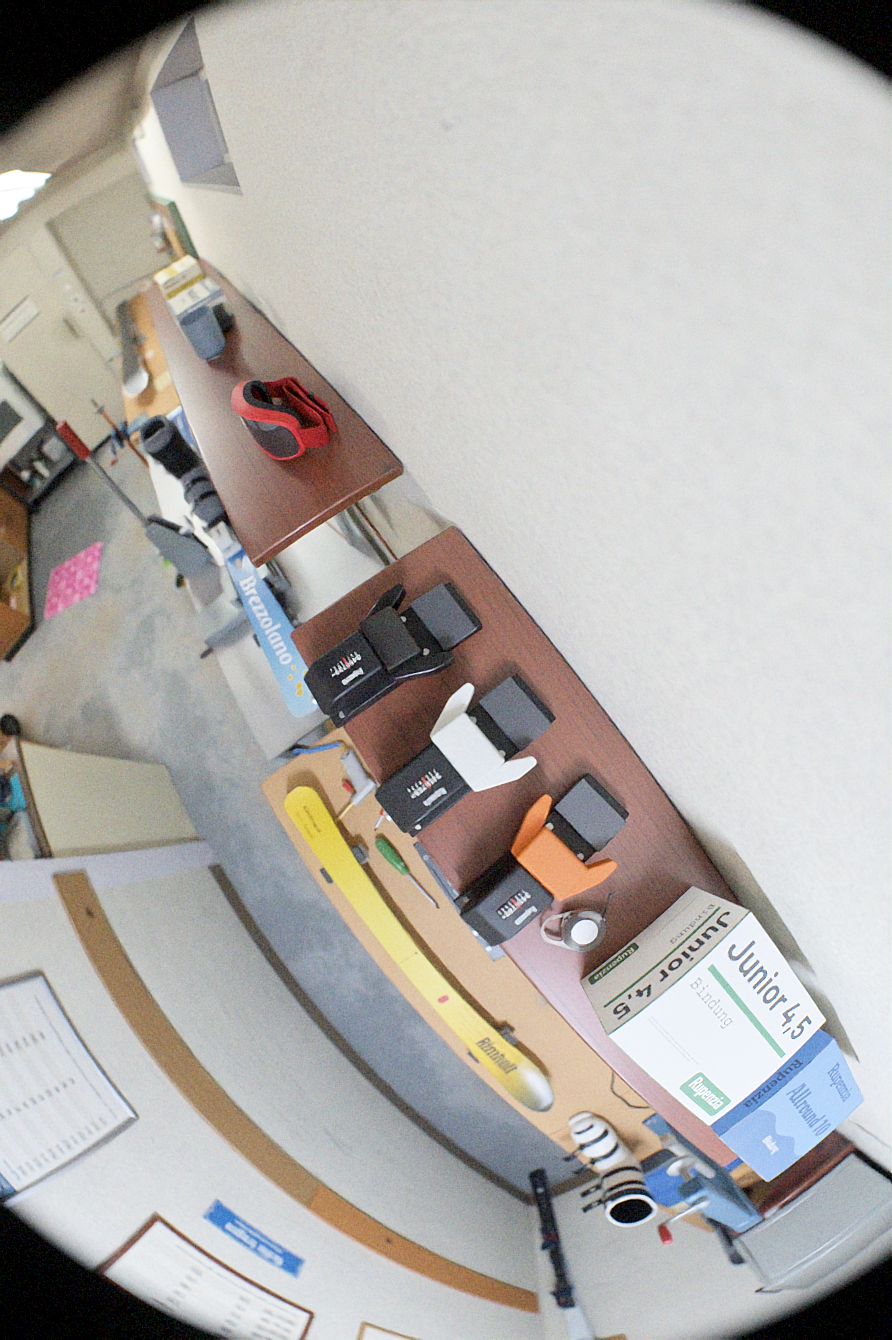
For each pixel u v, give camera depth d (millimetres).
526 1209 1062
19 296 909
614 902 409
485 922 355
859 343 70
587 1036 367
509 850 417
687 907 377
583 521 280
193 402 603
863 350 70
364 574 1227
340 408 576
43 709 1920
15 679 1973
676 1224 618
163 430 856
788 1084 235
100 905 917
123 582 2124
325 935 1667
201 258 840
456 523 523
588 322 157
